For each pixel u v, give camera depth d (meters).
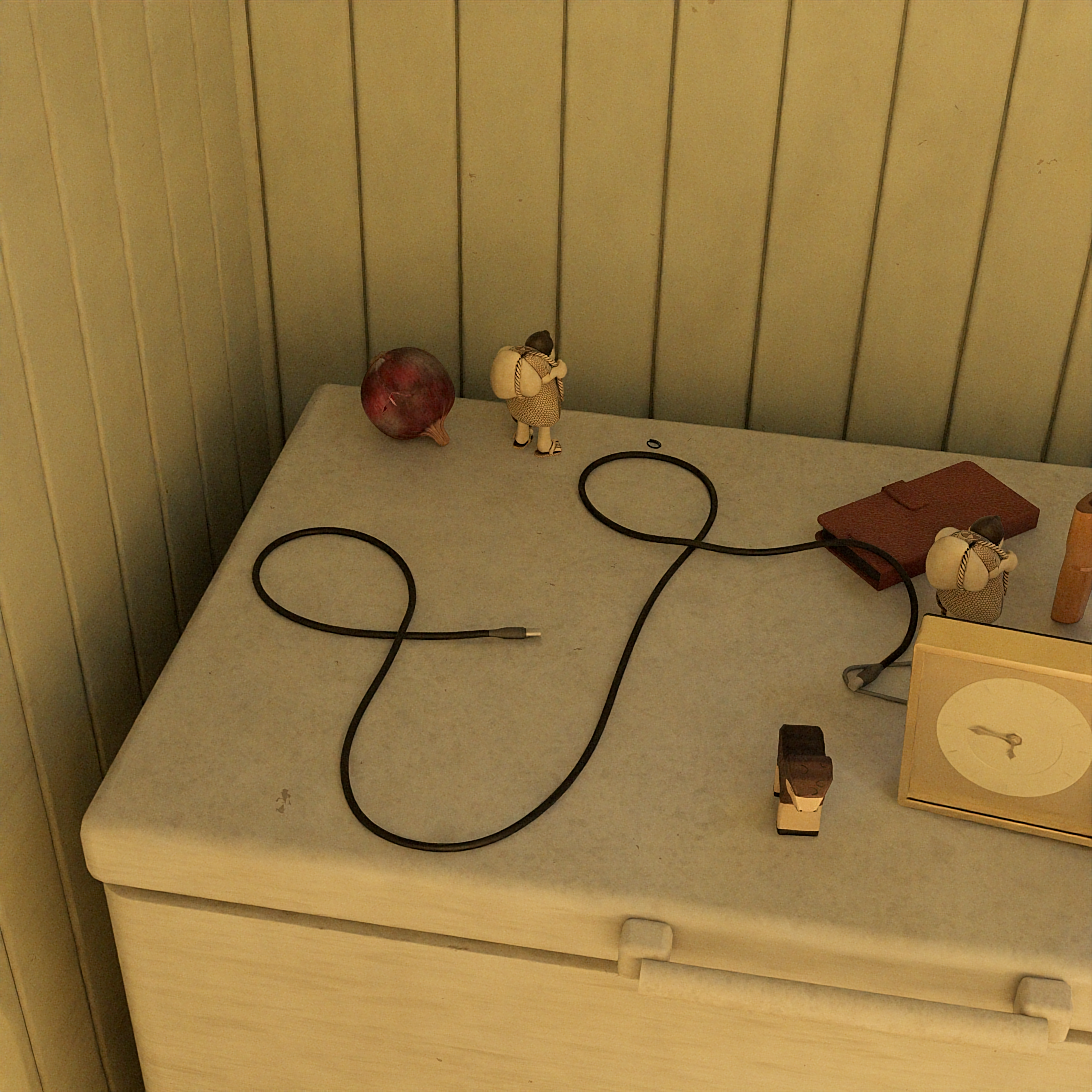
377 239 1.511
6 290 1.075
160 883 1.076
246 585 1.251
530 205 1.466
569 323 1.527
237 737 1.124
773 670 1.187
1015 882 1.035
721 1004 0.984
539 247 1.488
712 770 1.107
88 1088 1.385
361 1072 1.163
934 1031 0.967
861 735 1.136
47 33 1.089
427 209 1.485
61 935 1.291
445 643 1.203
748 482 1.368
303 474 1.366
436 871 1.036
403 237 1.506
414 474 1.369
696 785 1.096
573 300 1.513
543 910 1.028
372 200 1.489
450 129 1.438
